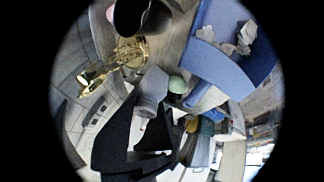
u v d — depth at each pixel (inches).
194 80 7.66
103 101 10.99
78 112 4.60
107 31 3.56
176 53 5.97
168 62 7.23
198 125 19.33
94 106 9.19
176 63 6.94
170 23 3.44
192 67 3.04
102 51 5.12
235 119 17.62
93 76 2.89
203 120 19.22
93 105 8.98
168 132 2.79
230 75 2.18
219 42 3.04
